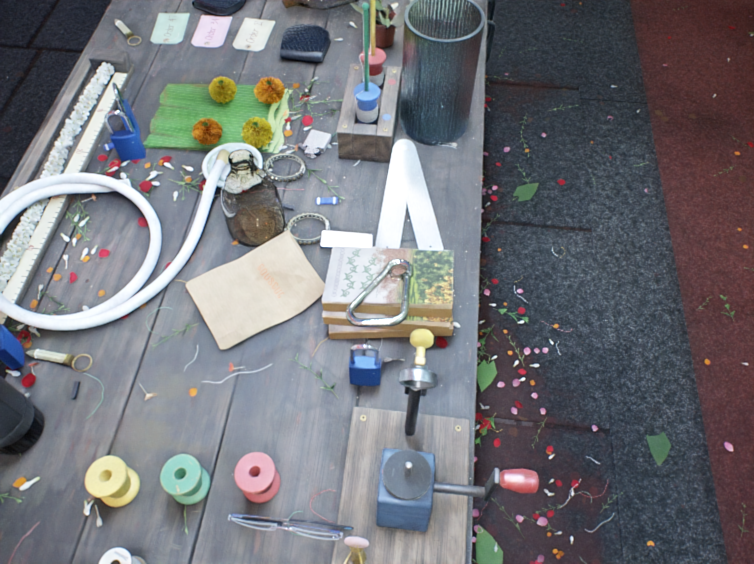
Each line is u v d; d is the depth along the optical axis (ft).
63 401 2.699
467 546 2.385
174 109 3.651
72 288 3.010
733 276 5.864
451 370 2.779
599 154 6.695
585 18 7.973
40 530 2.415
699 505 4.736
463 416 2.664
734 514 4.709
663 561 4.524
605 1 8.168
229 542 2.393
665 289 5.776
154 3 4.243
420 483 2.201
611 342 5.481
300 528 2.421
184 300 2.975
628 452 4.955
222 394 2.718
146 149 3.506
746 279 5.846
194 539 2.402
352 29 4.090
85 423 2.646
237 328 2.837
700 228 6.169
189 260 3.099
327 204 3.293
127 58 3.762
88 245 3.148
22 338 2.855
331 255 2.888
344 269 2.823
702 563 4.517
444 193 3.334
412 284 2.737
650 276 5.853
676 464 4.904
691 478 4.845
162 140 3.507
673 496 4.772
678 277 5.858
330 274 2.807
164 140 3.508
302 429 2.634
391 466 2.233
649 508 4.724
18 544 2.388
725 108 7.092
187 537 2.402
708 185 6.471
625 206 6.308
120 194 3.328
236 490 2.498
